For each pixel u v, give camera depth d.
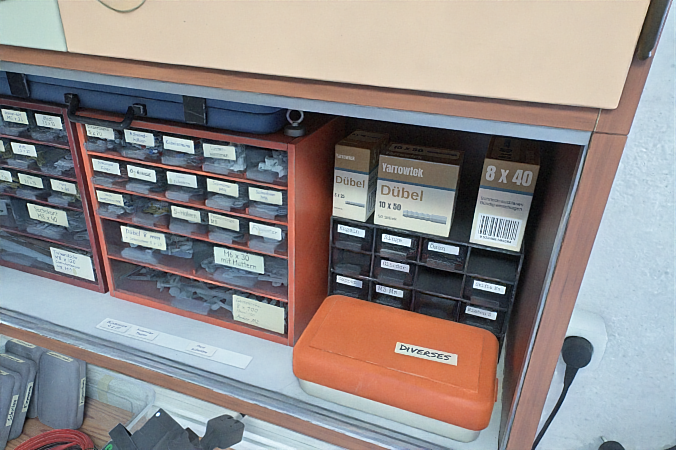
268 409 0.493
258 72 0.340
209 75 0.363
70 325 0.597
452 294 0.551
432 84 0.302
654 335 0.662
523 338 0.432
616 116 0.282
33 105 0.561
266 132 0.484
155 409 1.027
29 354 1.001
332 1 0.303
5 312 0.614
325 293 0.652
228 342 0.578
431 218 0.523
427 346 0.494
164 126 0.508
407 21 0.293
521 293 0.529
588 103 0.277
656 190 0.590
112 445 0.654
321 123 0.536
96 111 0.544
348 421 0.476
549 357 0.359
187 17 0.342
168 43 0.355
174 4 0.341
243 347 0.571
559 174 0.407
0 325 0.601
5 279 0.680
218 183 0.514
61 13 0.377
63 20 0.379
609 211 0.618
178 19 0.345
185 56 0.354
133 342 0.573
